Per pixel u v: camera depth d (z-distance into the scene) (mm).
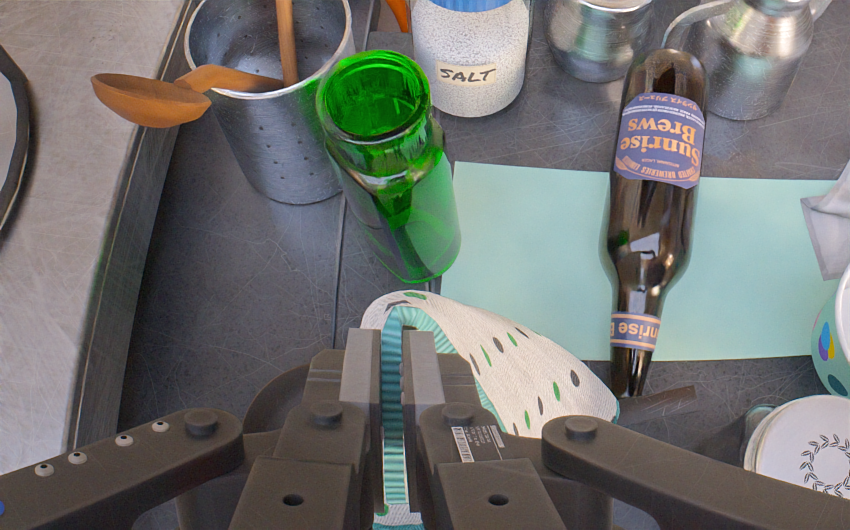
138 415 293
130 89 228
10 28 349
